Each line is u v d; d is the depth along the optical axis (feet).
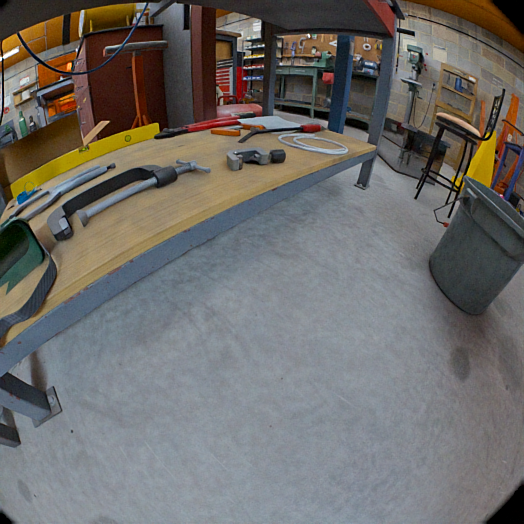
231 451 0.786
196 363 1.140
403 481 0.515
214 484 0.643
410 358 1.101
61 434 0.645
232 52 3.802
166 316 1.360
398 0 2.865
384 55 1.557
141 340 1.216
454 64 3.578
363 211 2.433
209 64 2.492
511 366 0.756
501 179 4.706
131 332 1.249
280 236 2.002
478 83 3.193
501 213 0.758
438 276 1.533
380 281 1.609
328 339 1.259
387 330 1.277
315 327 1.326
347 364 1.128
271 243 1.925
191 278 1.611
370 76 6.226
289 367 1.135
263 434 0.857
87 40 1.571
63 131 1.654
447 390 0.866
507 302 1.292
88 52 1.762
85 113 3.194
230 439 0.834
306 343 1.245
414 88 5.630
